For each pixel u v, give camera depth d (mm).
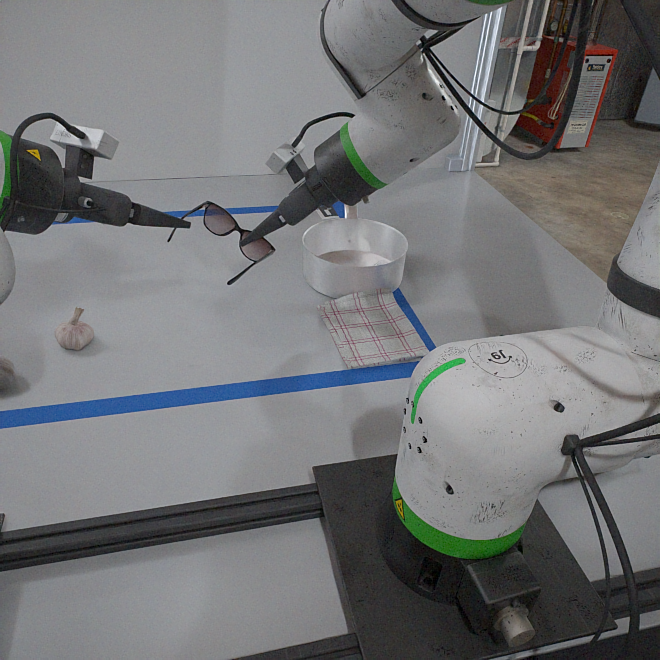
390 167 769
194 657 547
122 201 664
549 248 1279
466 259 1220
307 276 1093
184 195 1430
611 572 638
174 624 571
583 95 4262
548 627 548
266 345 947
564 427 459
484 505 485
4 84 1306
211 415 810
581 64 391
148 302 1035
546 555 611
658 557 656
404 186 1541
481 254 1241
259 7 1332
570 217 3528
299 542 652
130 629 565
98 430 778
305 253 1076
